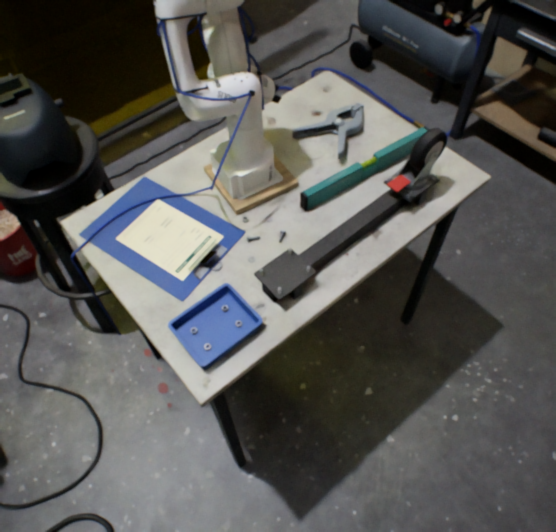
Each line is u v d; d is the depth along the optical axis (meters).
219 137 1.373
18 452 1.689
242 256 1.147
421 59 2.473
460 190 1.233
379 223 1.181
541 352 1.814
